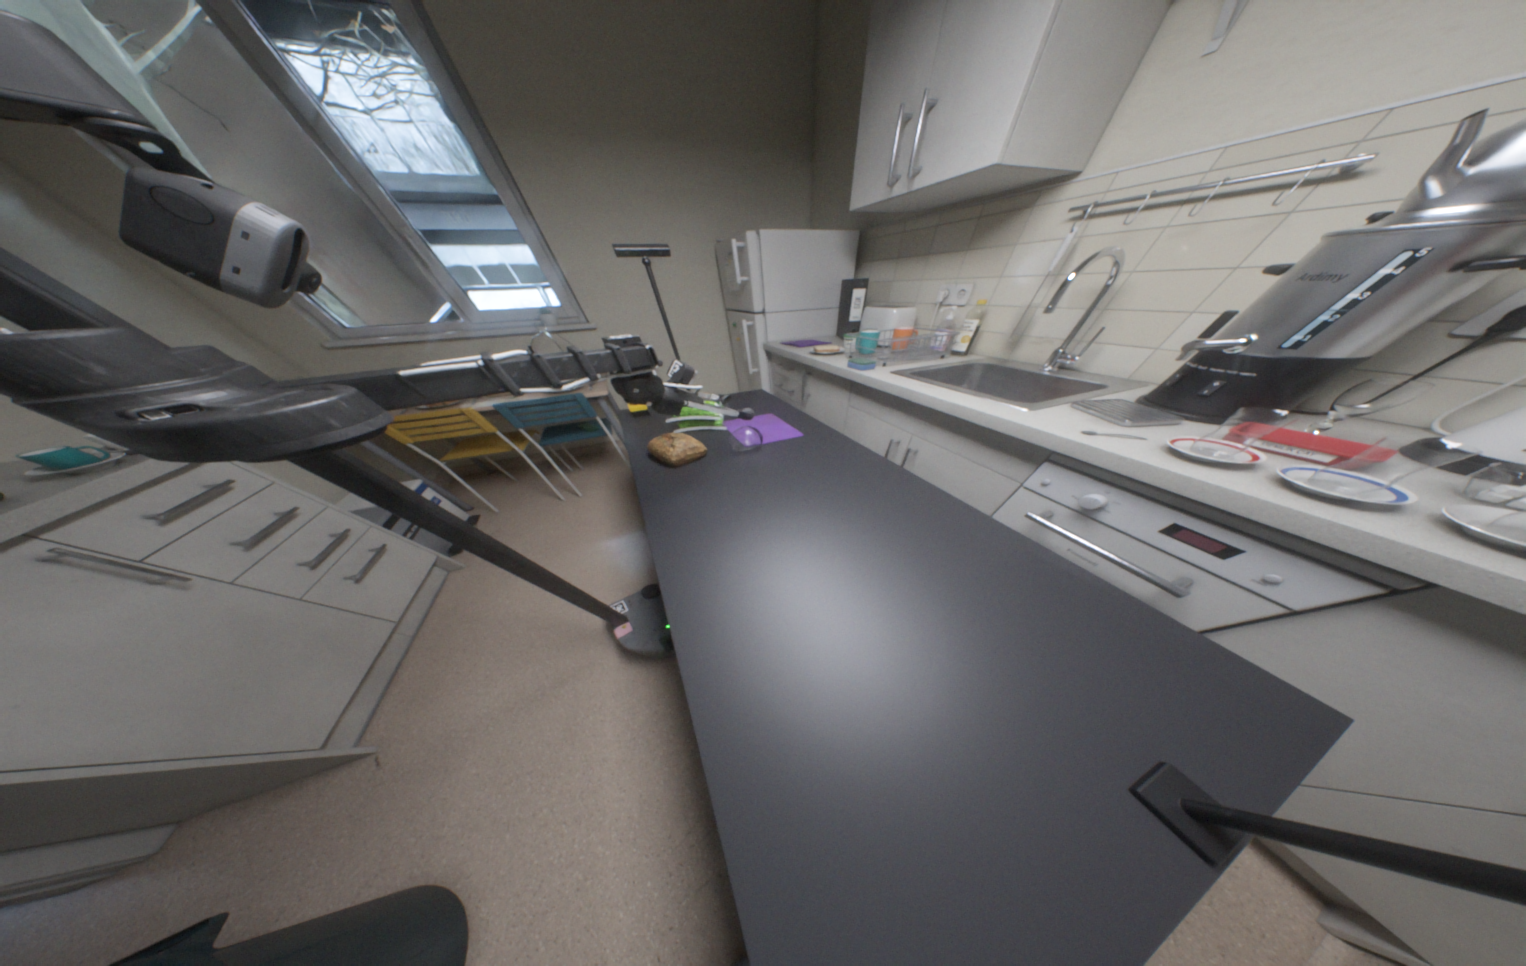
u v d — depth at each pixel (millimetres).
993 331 1133
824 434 1007
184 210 253
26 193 945
